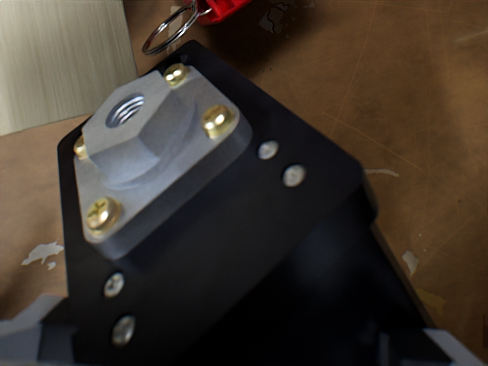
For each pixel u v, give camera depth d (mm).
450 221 193
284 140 89
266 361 74
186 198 89
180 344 65
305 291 75
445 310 188
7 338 72
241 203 81
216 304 67
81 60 126
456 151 197
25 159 166
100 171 102
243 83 114
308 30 191
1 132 120
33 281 162
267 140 92
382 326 84
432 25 202
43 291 162
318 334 78
